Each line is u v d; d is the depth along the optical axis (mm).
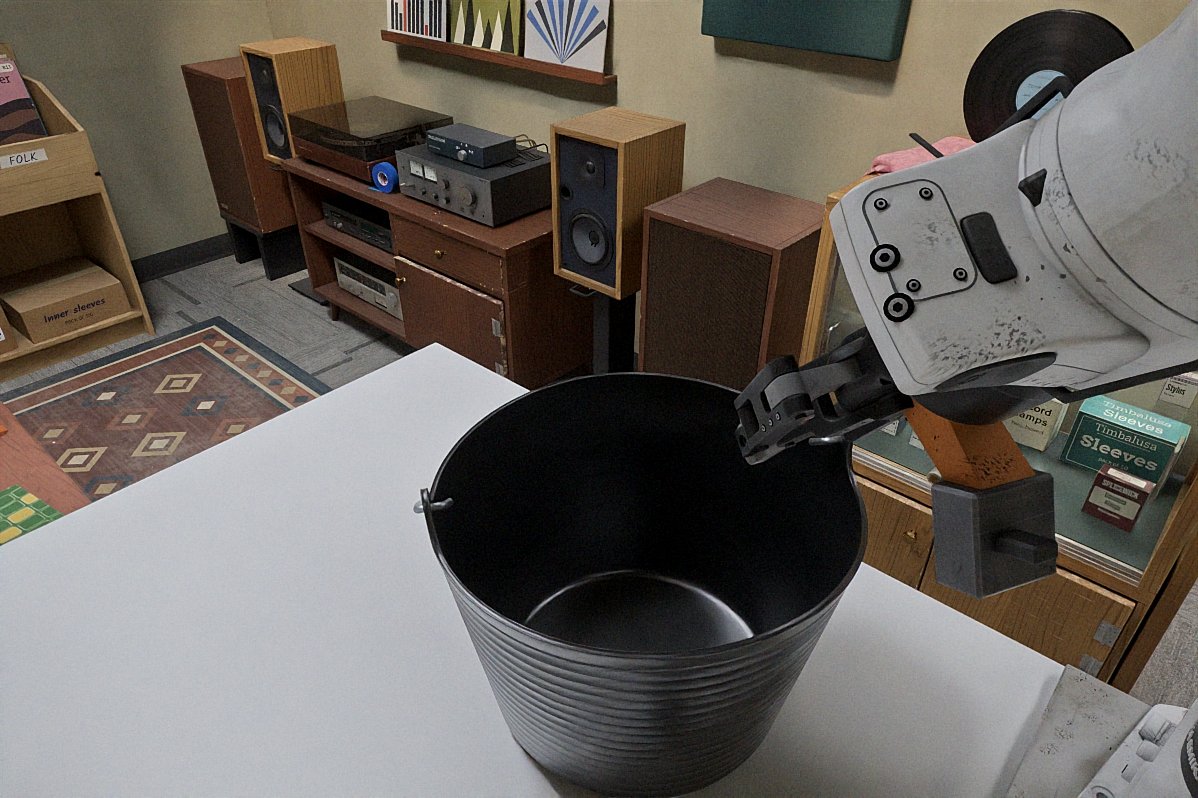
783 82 1950
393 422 1081
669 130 1945
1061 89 233
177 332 3004
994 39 1528
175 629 786
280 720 703
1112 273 214
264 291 3309
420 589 831
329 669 748
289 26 3285
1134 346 222
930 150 280
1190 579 1461
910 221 229
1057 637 1559
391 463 1007
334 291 2995
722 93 2074
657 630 782
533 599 799
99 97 3009
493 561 730
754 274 1707
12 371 2727
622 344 2303
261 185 3167
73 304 2777
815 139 1956
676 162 2016
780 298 1720
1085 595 1483
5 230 2917
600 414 766
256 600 818
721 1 1911
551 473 768
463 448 673
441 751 679
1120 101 208
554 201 2068
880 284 228
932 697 726
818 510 679
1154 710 687
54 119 2690
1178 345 224
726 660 499
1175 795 539
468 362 1212
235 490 962
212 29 3213
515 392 1144
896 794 650
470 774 662
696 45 2067
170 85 3175
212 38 3226
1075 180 215
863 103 1841
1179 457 1681
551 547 798
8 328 2656
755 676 532
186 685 733
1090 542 1521
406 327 2629
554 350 2465
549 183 2335
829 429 354
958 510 304
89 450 2397
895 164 1576
